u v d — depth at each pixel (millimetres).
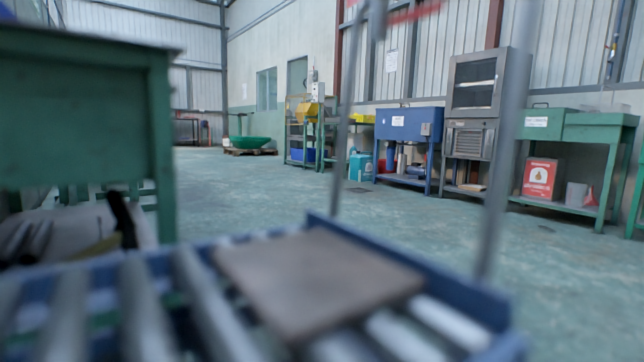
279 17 6656
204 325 430
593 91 2518
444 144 3022
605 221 2458
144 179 849
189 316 636
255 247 606
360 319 421
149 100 808
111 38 692
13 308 463
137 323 408
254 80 7960
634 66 2386
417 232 2041
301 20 5963
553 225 2302
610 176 2067
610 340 1020
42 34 655
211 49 9293
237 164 5251
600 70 2555
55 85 714
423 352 370
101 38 695
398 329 410
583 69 2651
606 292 1334
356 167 3898
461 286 481
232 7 9104
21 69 678
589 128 2140
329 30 5278
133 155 825
